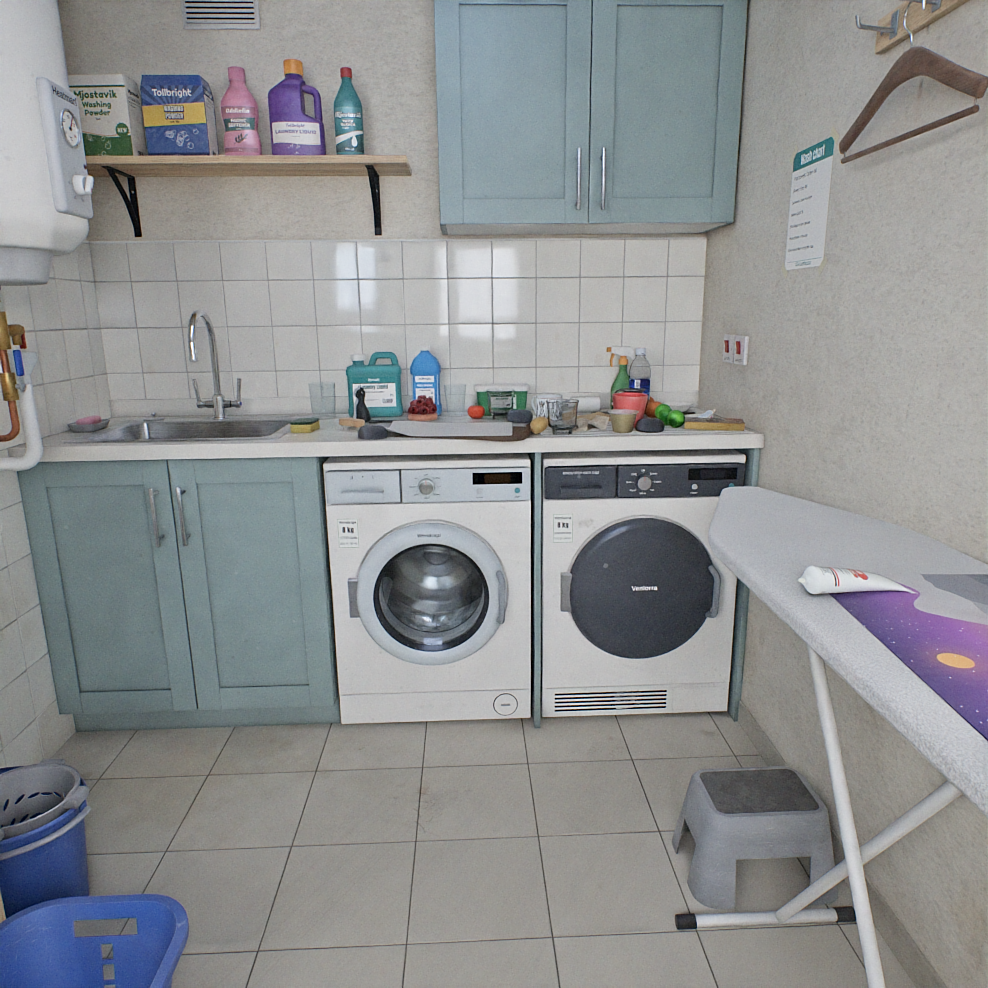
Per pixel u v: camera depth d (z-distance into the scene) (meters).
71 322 2.318
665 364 2.623
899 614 0.932
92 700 2.193
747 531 1.296
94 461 2.019
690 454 2.151
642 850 1.762
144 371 2.548
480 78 2.118
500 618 2.128
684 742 2.200
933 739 0.669
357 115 2.262
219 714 2.299
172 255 2.460
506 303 2.547
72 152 1.453
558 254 2.515
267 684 2.214
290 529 2.099
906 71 1.275
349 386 2.464
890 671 0.790
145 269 2.467
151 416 2.571
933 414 1.320
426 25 2.338
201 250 2.460
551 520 2.156
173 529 2.076
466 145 2.159
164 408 2.566
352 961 1.468
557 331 2.578
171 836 1.827
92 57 2.317
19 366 1.594
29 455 1.689
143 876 1.697
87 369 2.410
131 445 1.998
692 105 2.160
